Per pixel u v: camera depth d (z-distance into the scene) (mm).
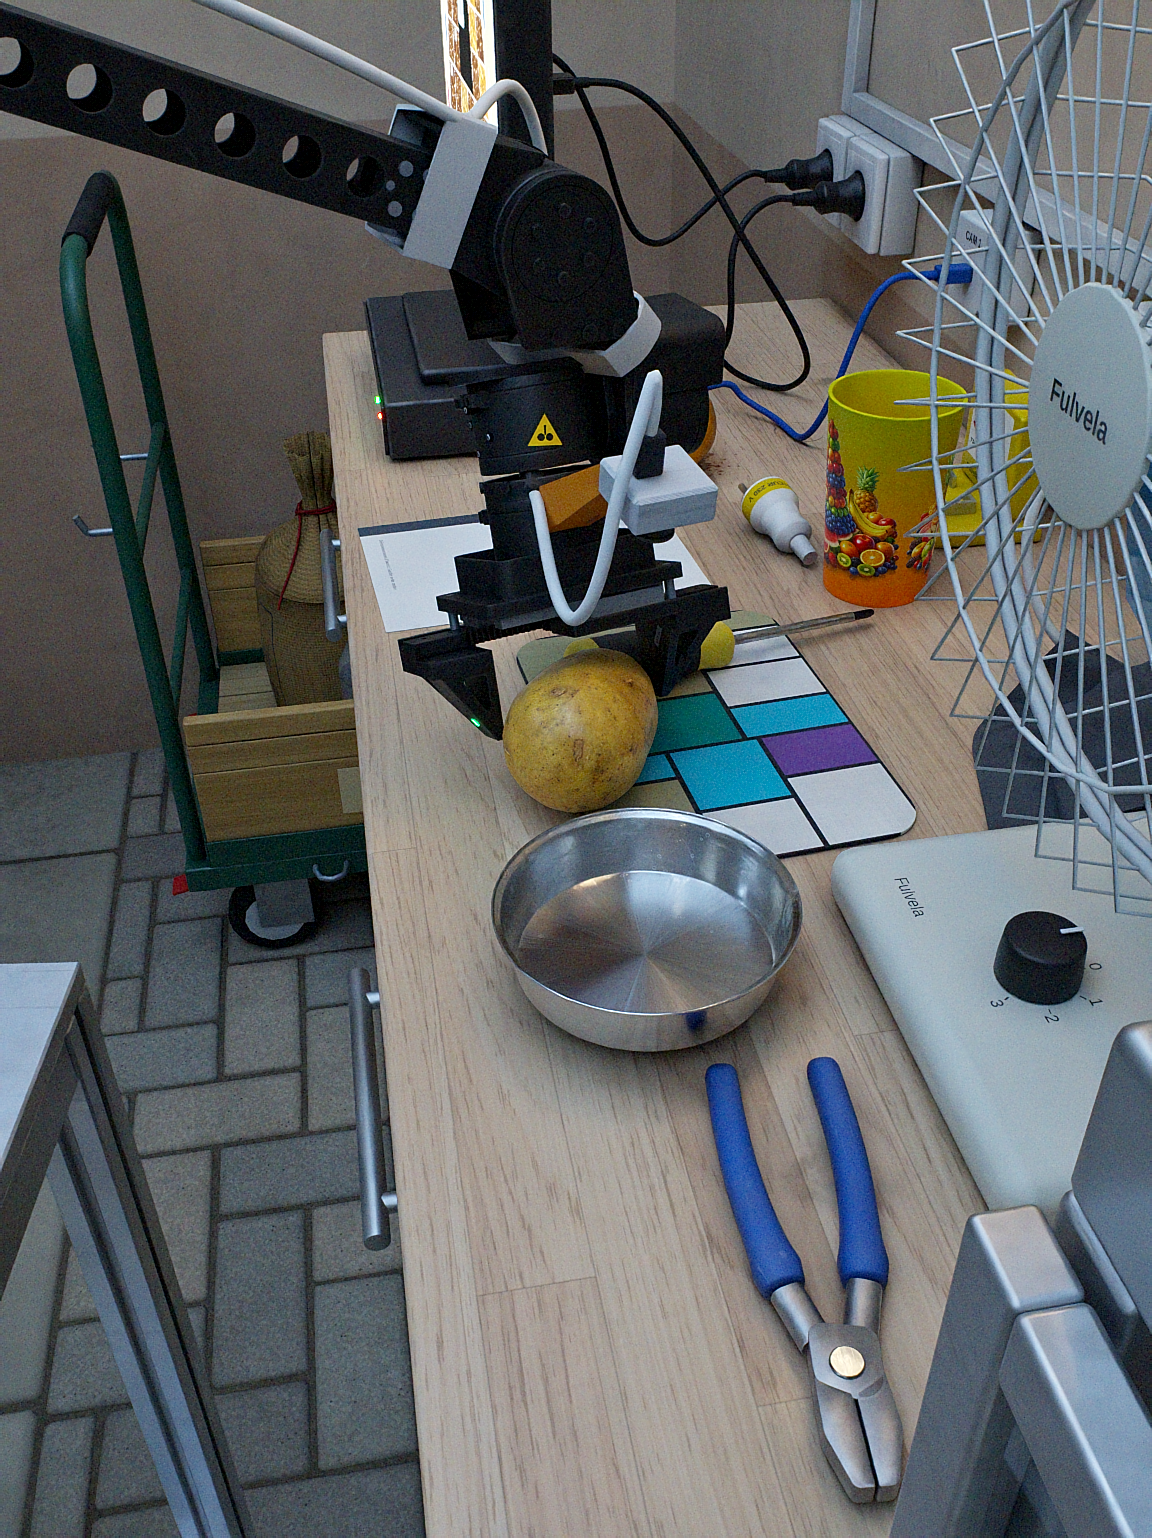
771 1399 449
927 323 1157
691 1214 507
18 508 2057
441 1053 572
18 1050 716
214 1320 1476
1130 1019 541
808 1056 568
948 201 1092
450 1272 489
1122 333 390
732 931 610
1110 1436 149
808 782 715
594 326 618
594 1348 465
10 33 479
